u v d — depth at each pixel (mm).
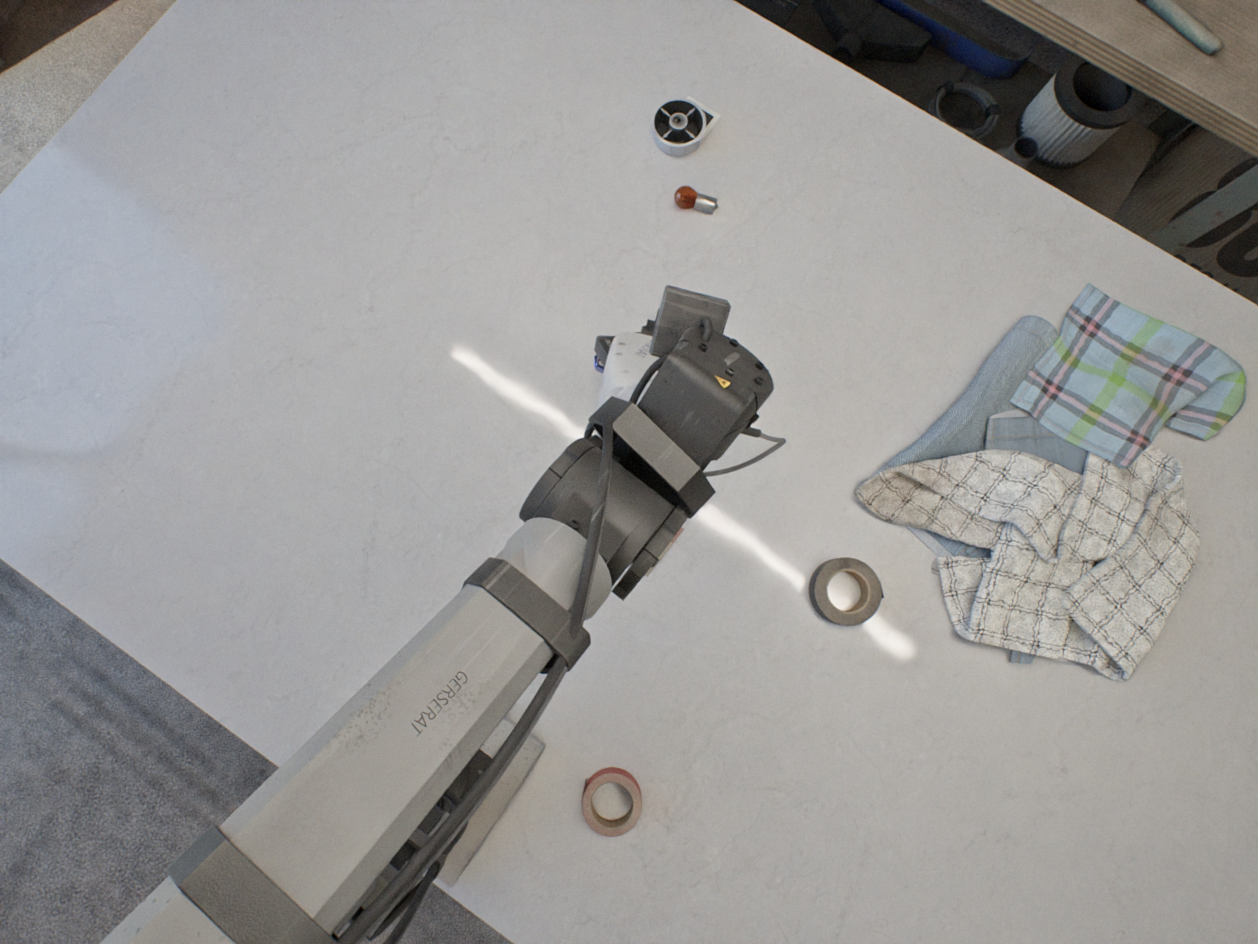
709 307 376
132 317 637
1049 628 576
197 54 684
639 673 587
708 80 684
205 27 689
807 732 580
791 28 1046
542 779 572
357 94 678
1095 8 617
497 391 628
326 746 209
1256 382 635
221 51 685
